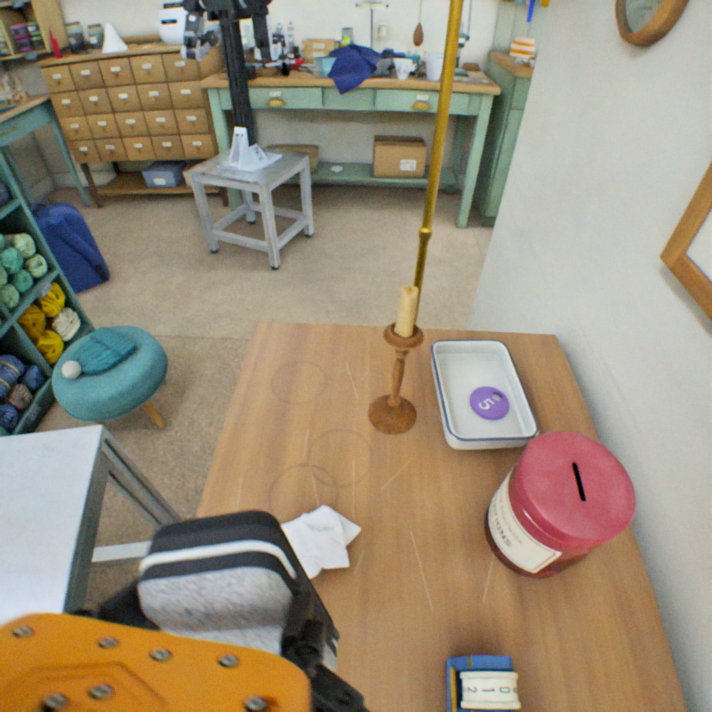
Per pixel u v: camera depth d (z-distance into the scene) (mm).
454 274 2029
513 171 831
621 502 281
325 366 531
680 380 352
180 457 1275
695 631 292
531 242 732
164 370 1278
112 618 137
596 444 317
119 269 2035
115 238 2267
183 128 2146
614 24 437
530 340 573
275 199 2619
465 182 2181
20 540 460
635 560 354
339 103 1905
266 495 404
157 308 1808
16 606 404
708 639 276
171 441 1316
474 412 477
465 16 2010
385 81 1796
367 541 373
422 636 315
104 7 1986
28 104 1906
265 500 400
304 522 369
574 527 269
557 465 304
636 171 420
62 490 514
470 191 2202
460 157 2530
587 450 313
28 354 1291
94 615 132
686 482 333
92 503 528
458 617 326
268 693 88
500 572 352
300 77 1842
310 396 496
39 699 71
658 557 357
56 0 1917
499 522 340
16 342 1248
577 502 282
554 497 285
